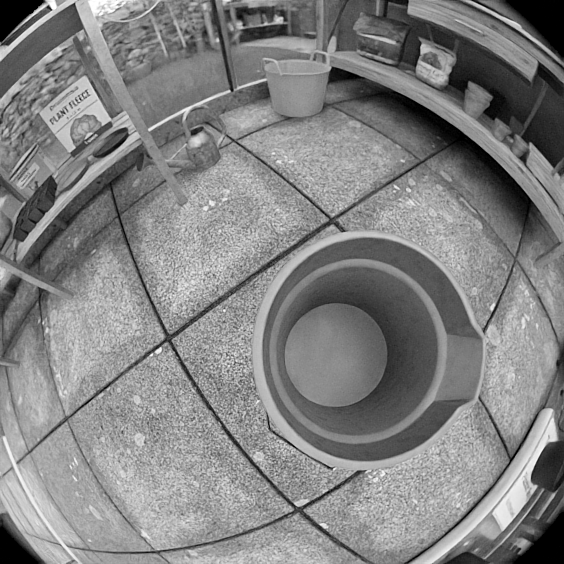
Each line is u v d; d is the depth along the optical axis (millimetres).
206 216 700
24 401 478
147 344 561
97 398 503
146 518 350
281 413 227
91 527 275
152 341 563
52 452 405
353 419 354
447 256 591
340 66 803
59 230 792
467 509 266
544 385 363
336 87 1048
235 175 760
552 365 379
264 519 368
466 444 379
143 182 810
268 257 629
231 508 384
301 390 494
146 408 495
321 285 407
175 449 453
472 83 419
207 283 615
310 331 543
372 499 367
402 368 405
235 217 688
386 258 335
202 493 403
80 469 397
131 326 583
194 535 337
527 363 421
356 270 372
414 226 636
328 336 535
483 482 298
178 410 493
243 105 987
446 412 212
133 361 546
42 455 387
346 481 407
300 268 301
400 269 340
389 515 334
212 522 363
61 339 579
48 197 385
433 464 379
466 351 253
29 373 530
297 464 431
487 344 479
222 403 498
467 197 678
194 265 638
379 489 377
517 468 230
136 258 668
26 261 705
